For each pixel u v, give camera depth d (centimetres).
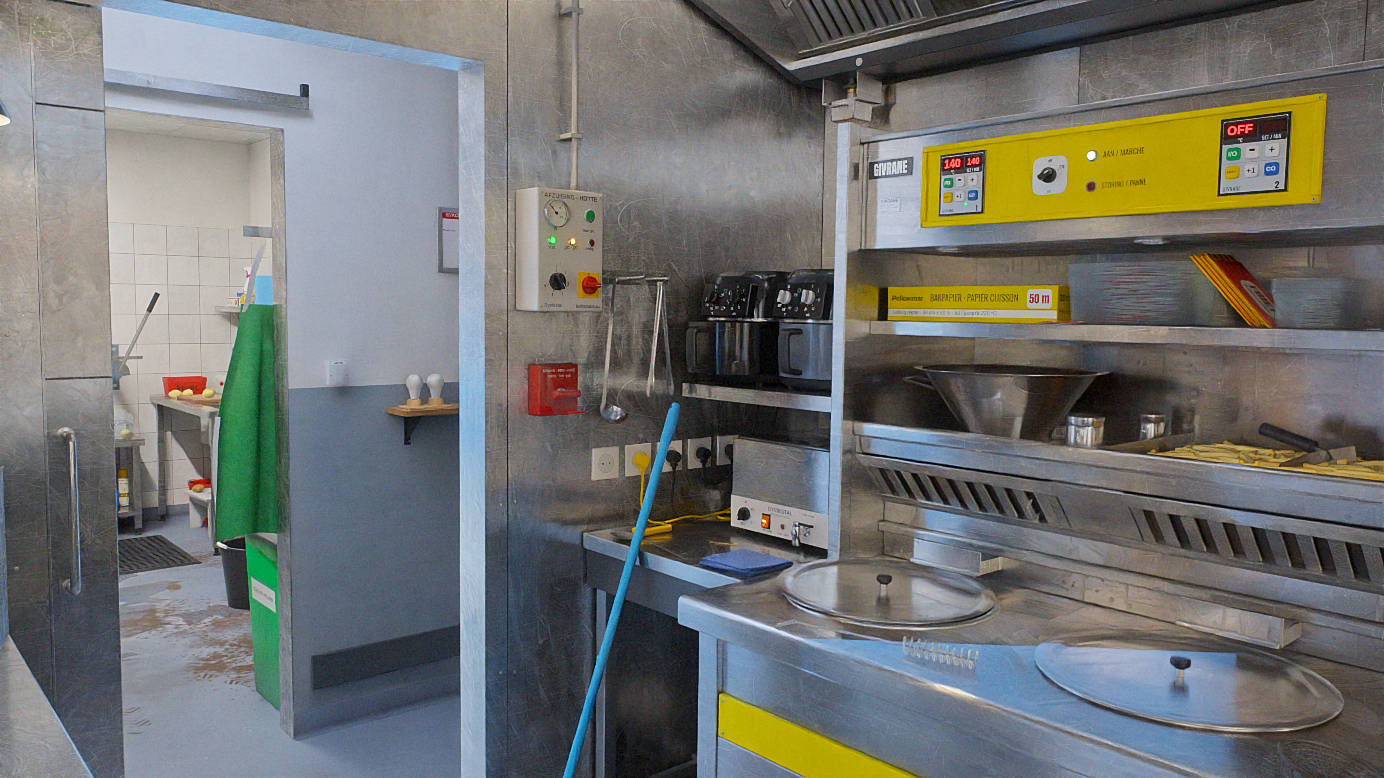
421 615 373.9
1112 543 199.3
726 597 204.9
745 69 289.5
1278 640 169.6
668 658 285.1
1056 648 174.6
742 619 192.1
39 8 189.7
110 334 201.0
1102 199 186.8
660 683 283.8
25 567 182.7
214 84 312.4
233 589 491.0
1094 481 190.6
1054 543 209.2
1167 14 226.3
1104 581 201.3
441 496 376.0
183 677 401.5
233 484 341.5
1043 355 248.0
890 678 165.3
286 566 343.5
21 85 177.6
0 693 149.9
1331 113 158.7
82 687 201.8
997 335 209.4
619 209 263.7
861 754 179.0
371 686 362.9
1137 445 204.4
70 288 196.0
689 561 233.8
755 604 200.3
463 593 253.1
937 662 168.4
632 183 265.9
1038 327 202.4
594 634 267.5
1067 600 205.9
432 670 378.3
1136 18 229.6
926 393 250.5
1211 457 193.6
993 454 206.3
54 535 197.0
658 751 284.9
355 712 359.4
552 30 247.0
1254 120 166.1
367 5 216.8
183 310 695.4
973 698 154.0
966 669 165.3
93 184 197.4
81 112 195.3
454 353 375.7
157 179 679.6
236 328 718.8
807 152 308.4
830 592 207.3
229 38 317.8
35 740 134.0
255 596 379.4
